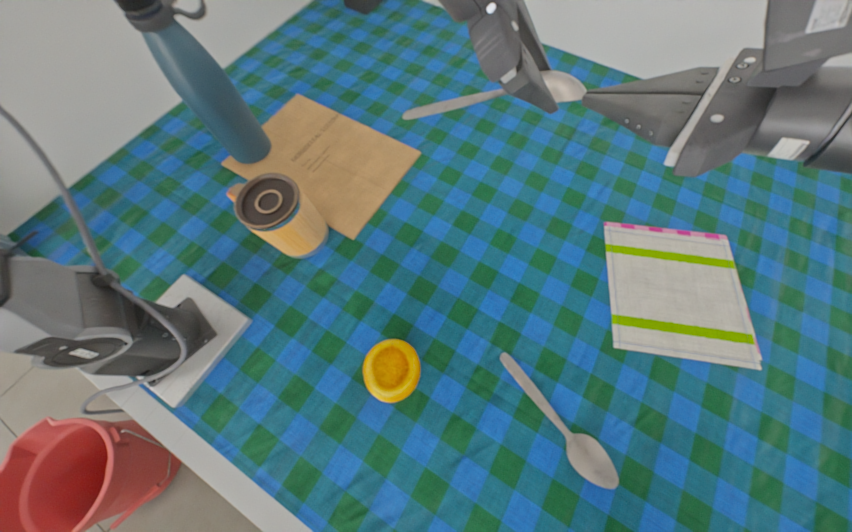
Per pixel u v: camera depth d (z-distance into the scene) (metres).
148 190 0.518
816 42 0.138
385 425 0.380
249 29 0.648
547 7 0.621
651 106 0.209
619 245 0.478
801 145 0.172
